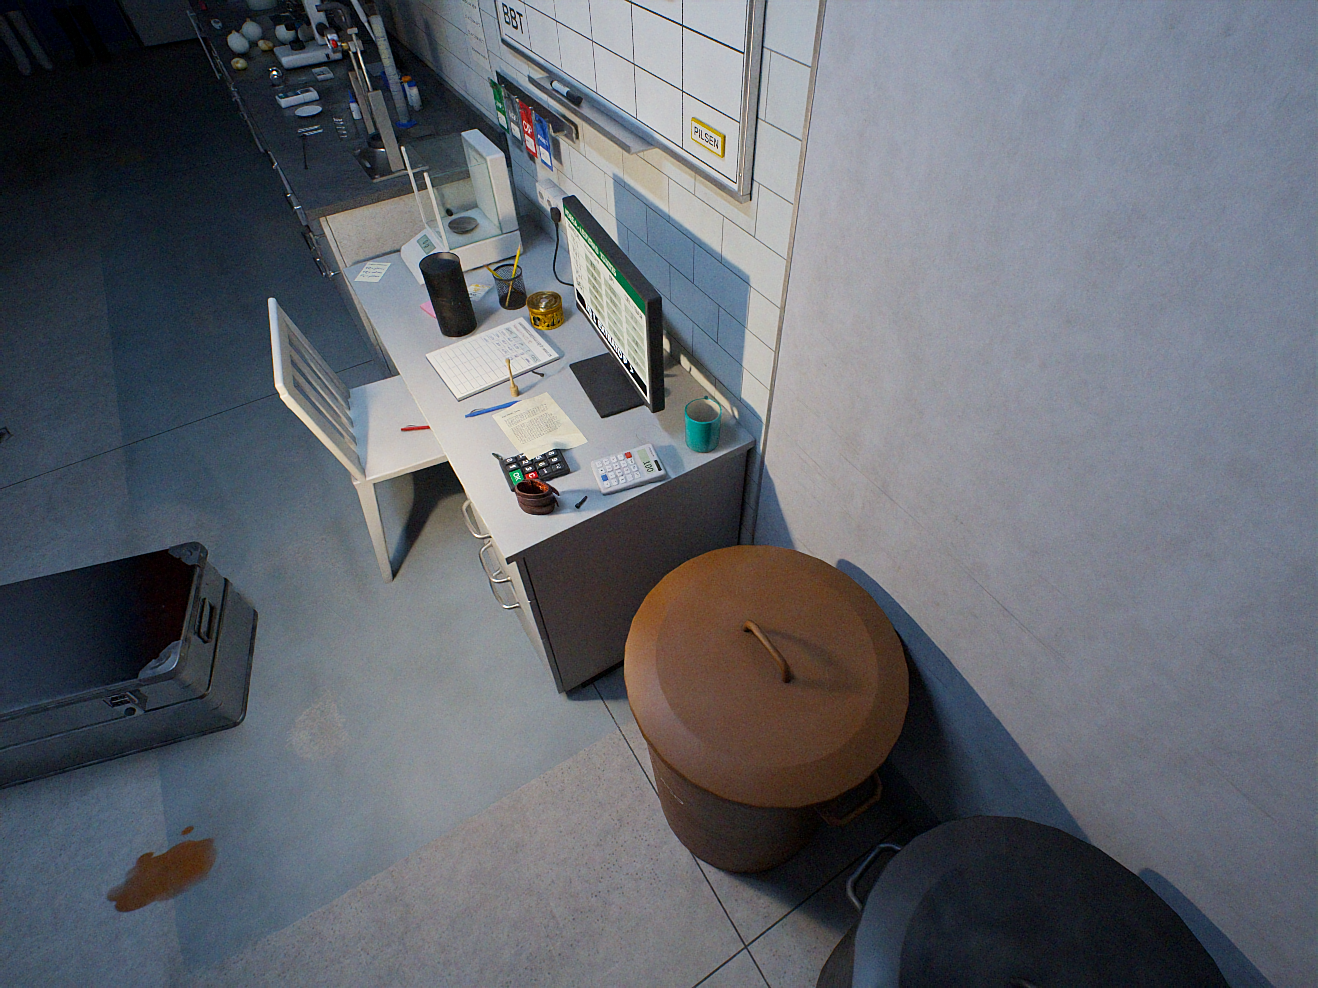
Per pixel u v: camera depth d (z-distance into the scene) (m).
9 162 4.392
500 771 1.783
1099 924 0.937
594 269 1.488
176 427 2.689
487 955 1.517
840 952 1.214
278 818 1.717
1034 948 0.919
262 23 3.227
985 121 0.765
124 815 1.729
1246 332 0.632
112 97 5.138
